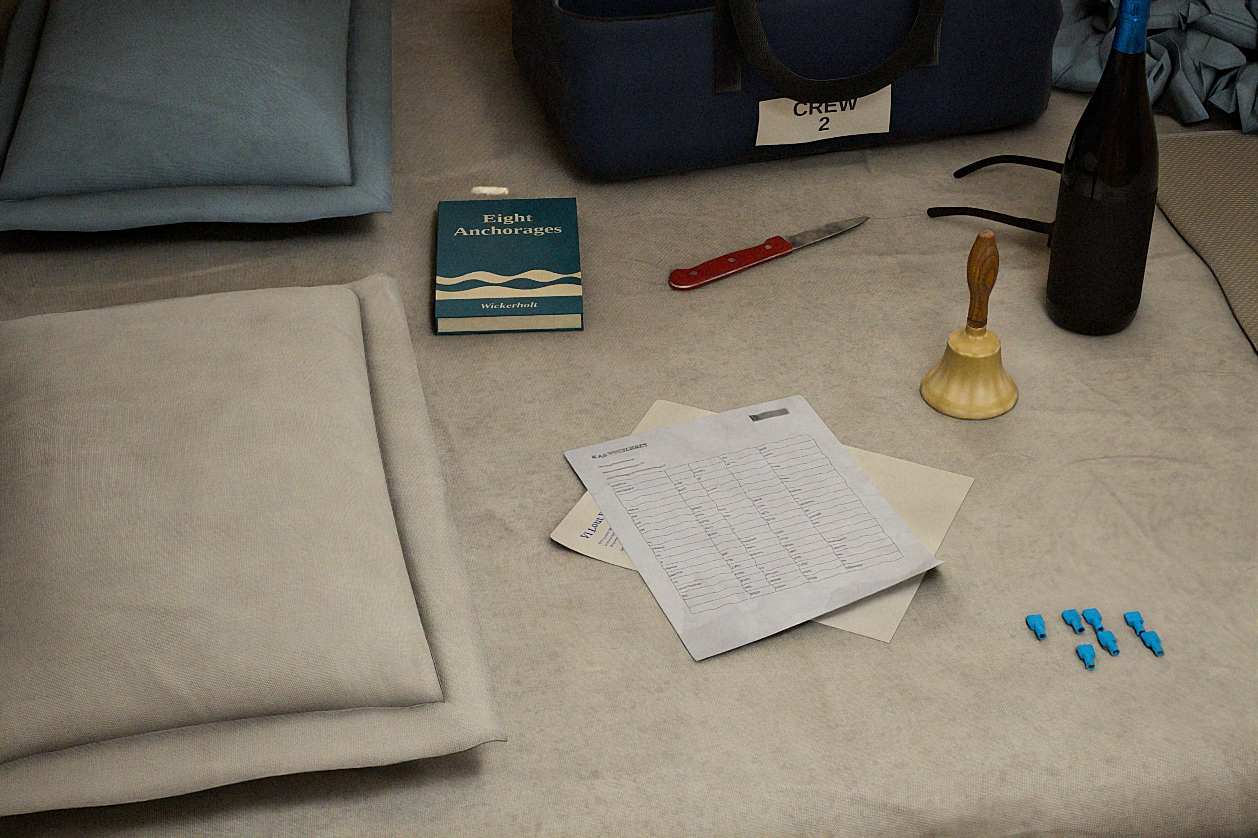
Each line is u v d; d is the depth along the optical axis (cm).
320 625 155.1
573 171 225.4
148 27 222.7
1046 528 179.6
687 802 155.7
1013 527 179.6
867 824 155.8
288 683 153.7
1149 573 175.3
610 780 157.4
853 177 224.3
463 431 190.1
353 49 234.9
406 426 182.1
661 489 183.3
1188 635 169.3
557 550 177.3
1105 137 190.9
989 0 219.8
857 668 166.5
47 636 154.0
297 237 215.2
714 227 216.5
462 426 190.7
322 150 212.2
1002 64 224.0
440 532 171.3
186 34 221.0
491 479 185.0
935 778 157.6
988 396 191.3
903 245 214.3
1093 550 177.4
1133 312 201.2
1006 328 202.6
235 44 220.7
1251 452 188.2
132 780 150.4
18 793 148.9
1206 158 225.7
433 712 154.6
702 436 189.1
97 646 153.0
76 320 184.8
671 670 166.1
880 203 220.2
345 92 226.7
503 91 238.8
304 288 191.1
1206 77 227.3
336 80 223.8
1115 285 197.9
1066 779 158.1
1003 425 190.7
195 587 155.9
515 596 172.8
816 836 155.4
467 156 227.7
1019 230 216.1
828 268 210.6
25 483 165.7
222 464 166.5
